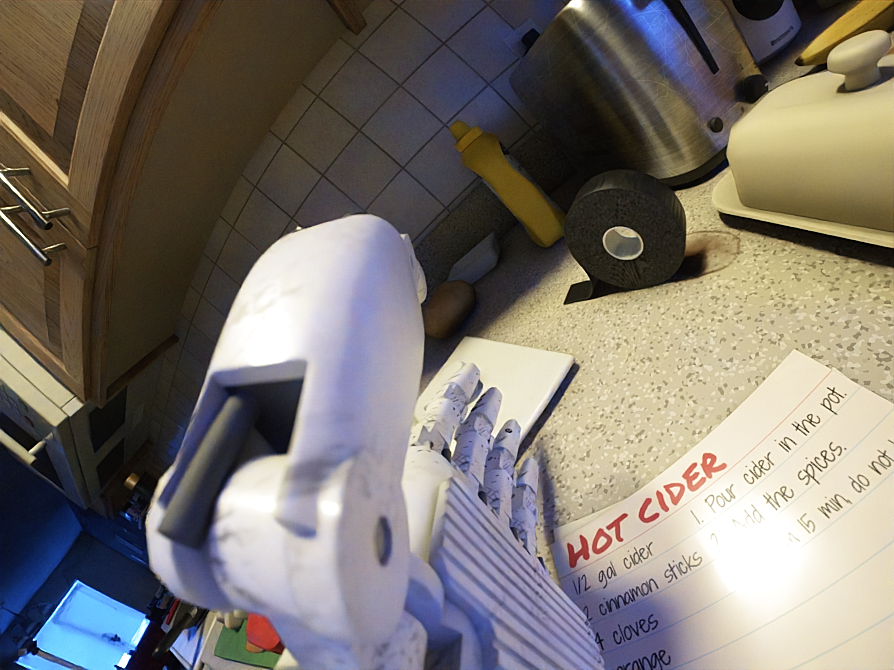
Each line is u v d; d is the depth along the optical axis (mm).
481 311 399
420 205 541
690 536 83
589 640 52
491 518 59
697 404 118
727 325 125
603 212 168
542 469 170
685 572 76
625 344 181
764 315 108
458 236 548
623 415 150
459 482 59
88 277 279
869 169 58
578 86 213
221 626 336
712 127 166
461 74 418
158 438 970
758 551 61
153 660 1838
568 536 125
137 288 411
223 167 426
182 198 381
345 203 539
